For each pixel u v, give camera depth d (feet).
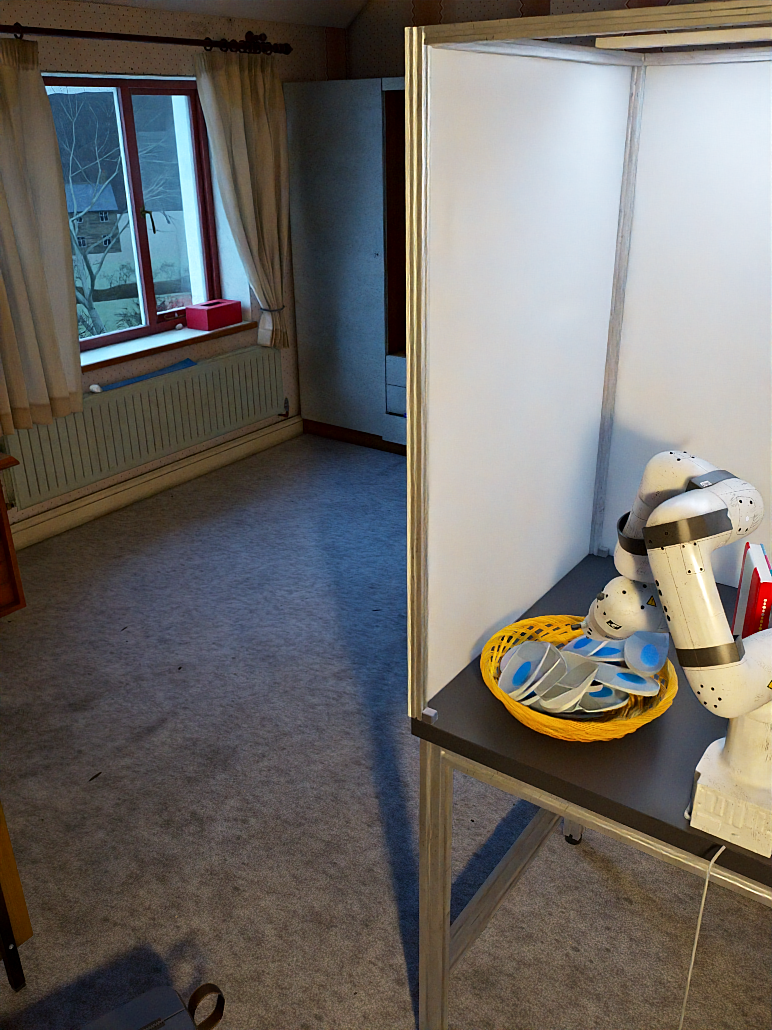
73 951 6.503
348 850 7.359
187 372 14.071
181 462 14.826
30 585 11.683
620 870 7.118
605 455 6.100
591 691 4.636
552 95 4.453
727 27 11.551
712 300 5.404
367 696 9.318
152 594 11.408
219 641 10.351
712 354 5.514
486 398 4.607
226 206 13.946
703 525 3.445
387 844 7.413
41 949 6.523
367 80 13.688
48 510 12.960
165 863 7.261
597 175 5.106
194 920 6.738
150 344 13.980
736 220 5.173
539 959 6.379
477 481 4.737
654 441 5.929
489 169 4.119
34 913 6.822
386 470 15.301
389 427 15.595
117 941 6.576
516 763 4.390
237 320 15.315
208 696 9.363
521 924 6.657
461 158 3.905
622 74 5.074
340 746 8.582
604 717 4.621
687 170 5.233
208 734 8.782
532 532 5.508
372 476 15.054
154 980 6.272
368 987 6.195
